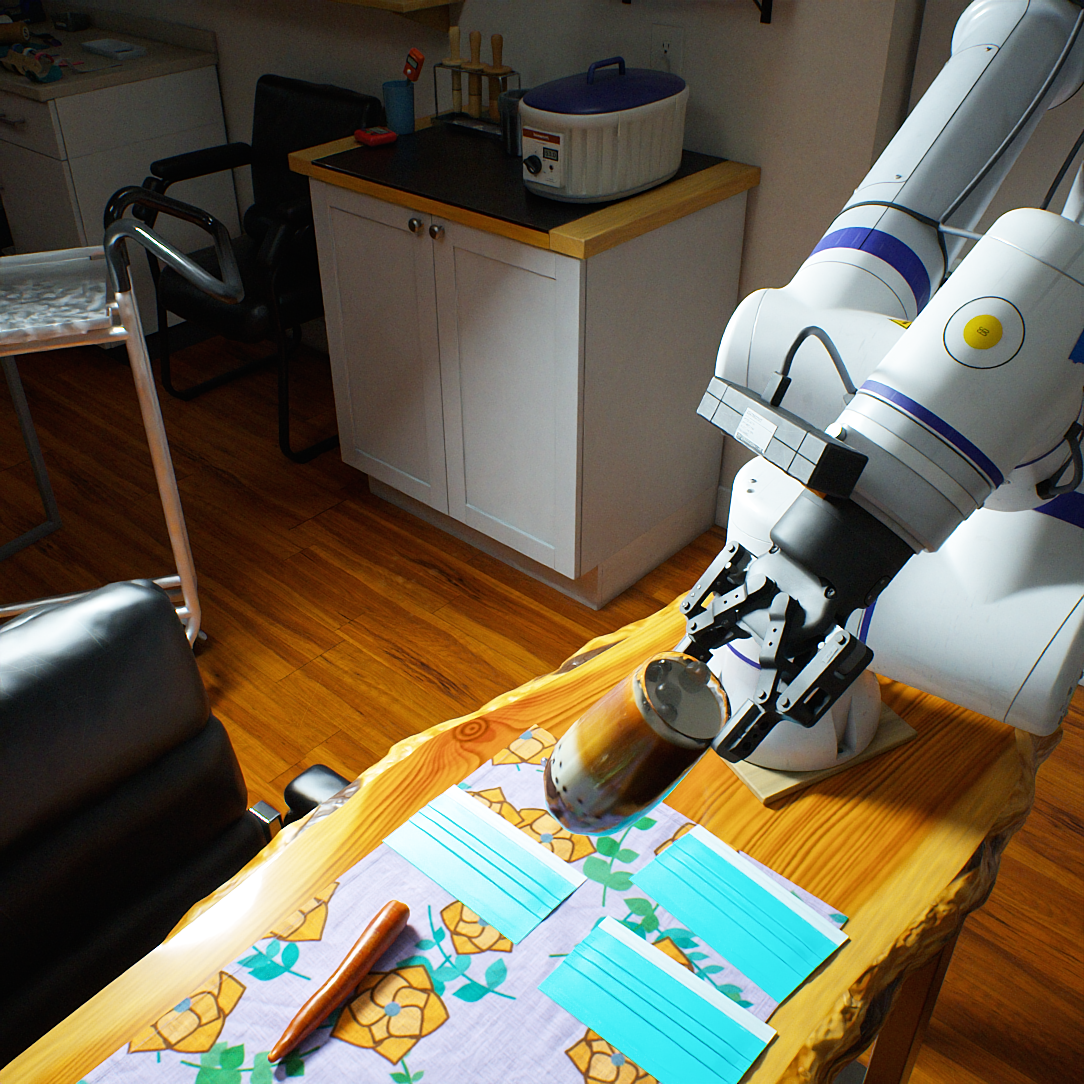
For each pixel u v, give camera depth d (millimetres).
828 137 2255
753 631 697
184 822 1159
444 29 2783
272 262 2815
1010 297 630
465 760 1187
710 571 750
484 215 2169
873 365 779
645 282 2259
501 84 2503
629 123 2110
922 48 2138
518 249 2169
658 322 2350
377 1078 899
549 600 2654
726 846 1086
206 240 3690
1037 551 962
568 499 2389
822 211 2335
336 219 2516
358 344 2665
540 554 2535
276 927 1017
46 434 3332
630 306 2252
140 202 1905
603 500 2455
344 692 2400
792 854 1081
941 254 875
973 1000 1791
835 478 592
